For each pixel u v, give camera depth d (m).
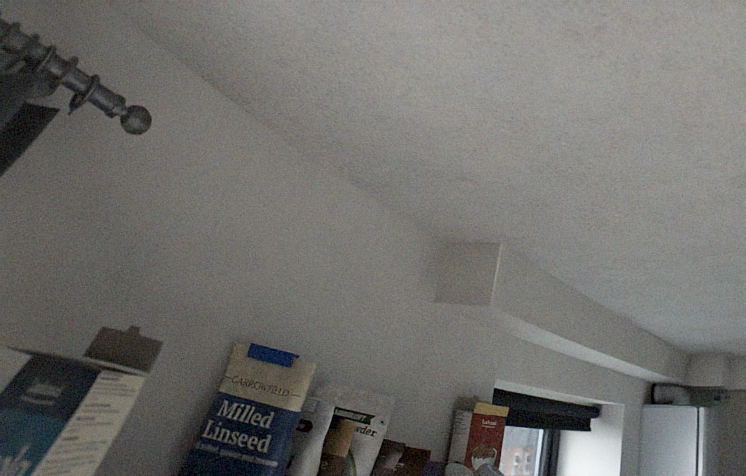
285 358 0.715
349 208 1.084
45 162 0.579
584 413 2.028
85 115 0.637
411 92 0.783
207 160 0.808
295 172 0.976
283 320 0.861
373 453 0.763
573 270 1.445
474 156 0.927
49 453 0.418
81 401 0.442
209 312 0.738
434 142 0.902
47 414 0.444
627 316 1.913
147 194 0.697
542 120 0.808
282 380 0.695
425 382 1.148
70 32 0.638
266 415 0.650
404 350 1.118
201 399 0.683
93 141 0.640
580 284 1.566
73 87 0.562
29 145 0.511
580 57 0.679
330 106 0.846
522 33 0.653
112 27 0.697
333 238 1.023
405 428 1.047
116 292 0.620
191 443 0.654
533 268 1.416
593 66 0.692
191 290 0.721
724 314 1.799
